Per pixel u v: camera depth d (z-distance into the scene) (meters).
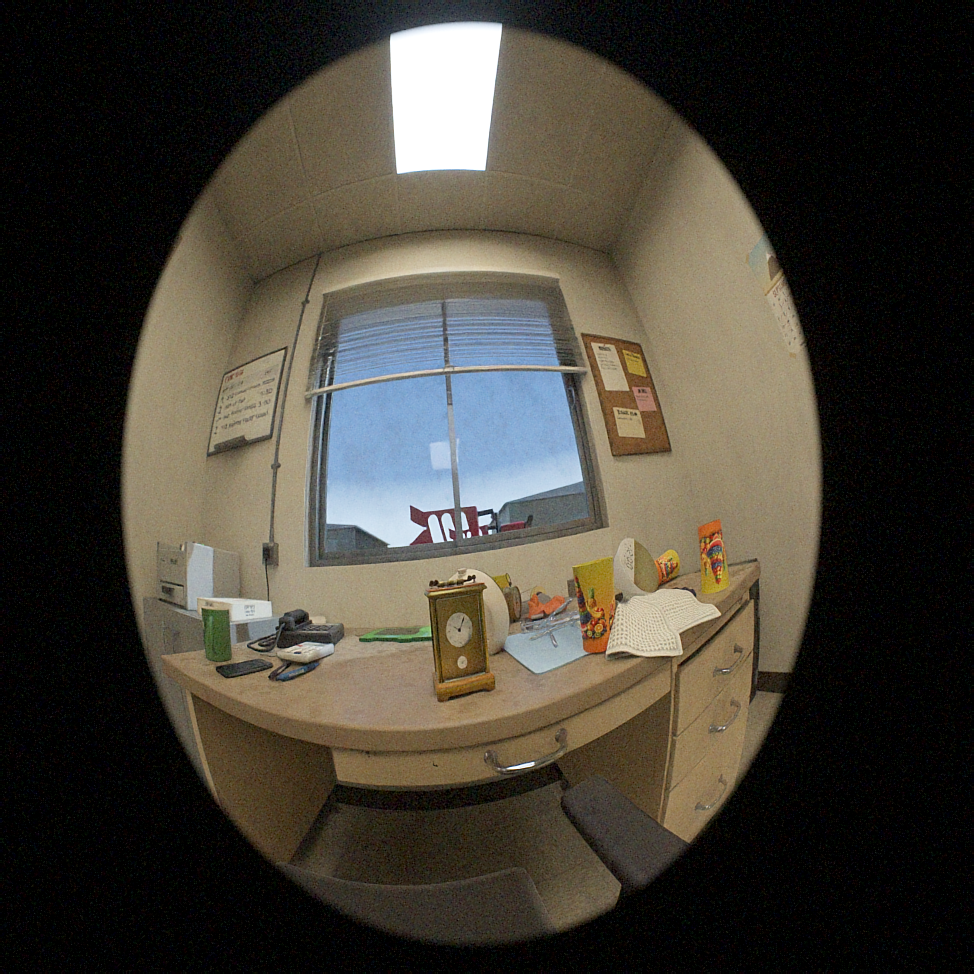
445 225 1.477
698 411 1.127
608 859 0.094
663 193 0.921
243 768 0.307
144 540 0.458
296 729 0.233
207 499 0.956
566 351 1.288
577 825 0.147
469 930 0.114
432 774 0.267
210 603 0.524
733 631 0.334
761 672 0.552
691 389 1.161
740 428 0.820
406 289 1.300
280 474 1.044
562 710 0.275
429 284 1.325
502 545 1.137
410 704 0.318
